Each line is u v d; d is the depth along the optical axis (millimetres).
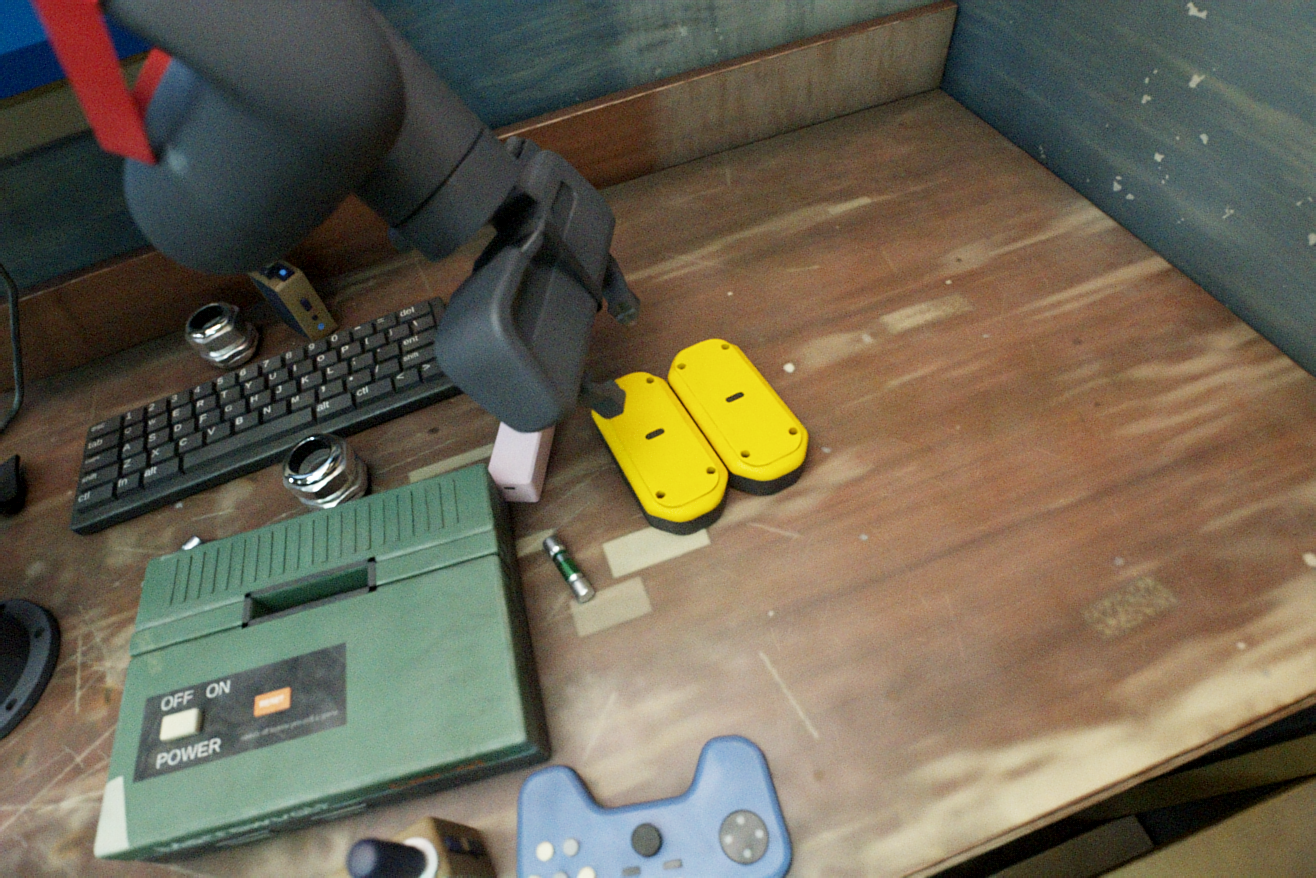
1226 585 392
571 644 432
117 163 564
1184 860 513
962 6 672
